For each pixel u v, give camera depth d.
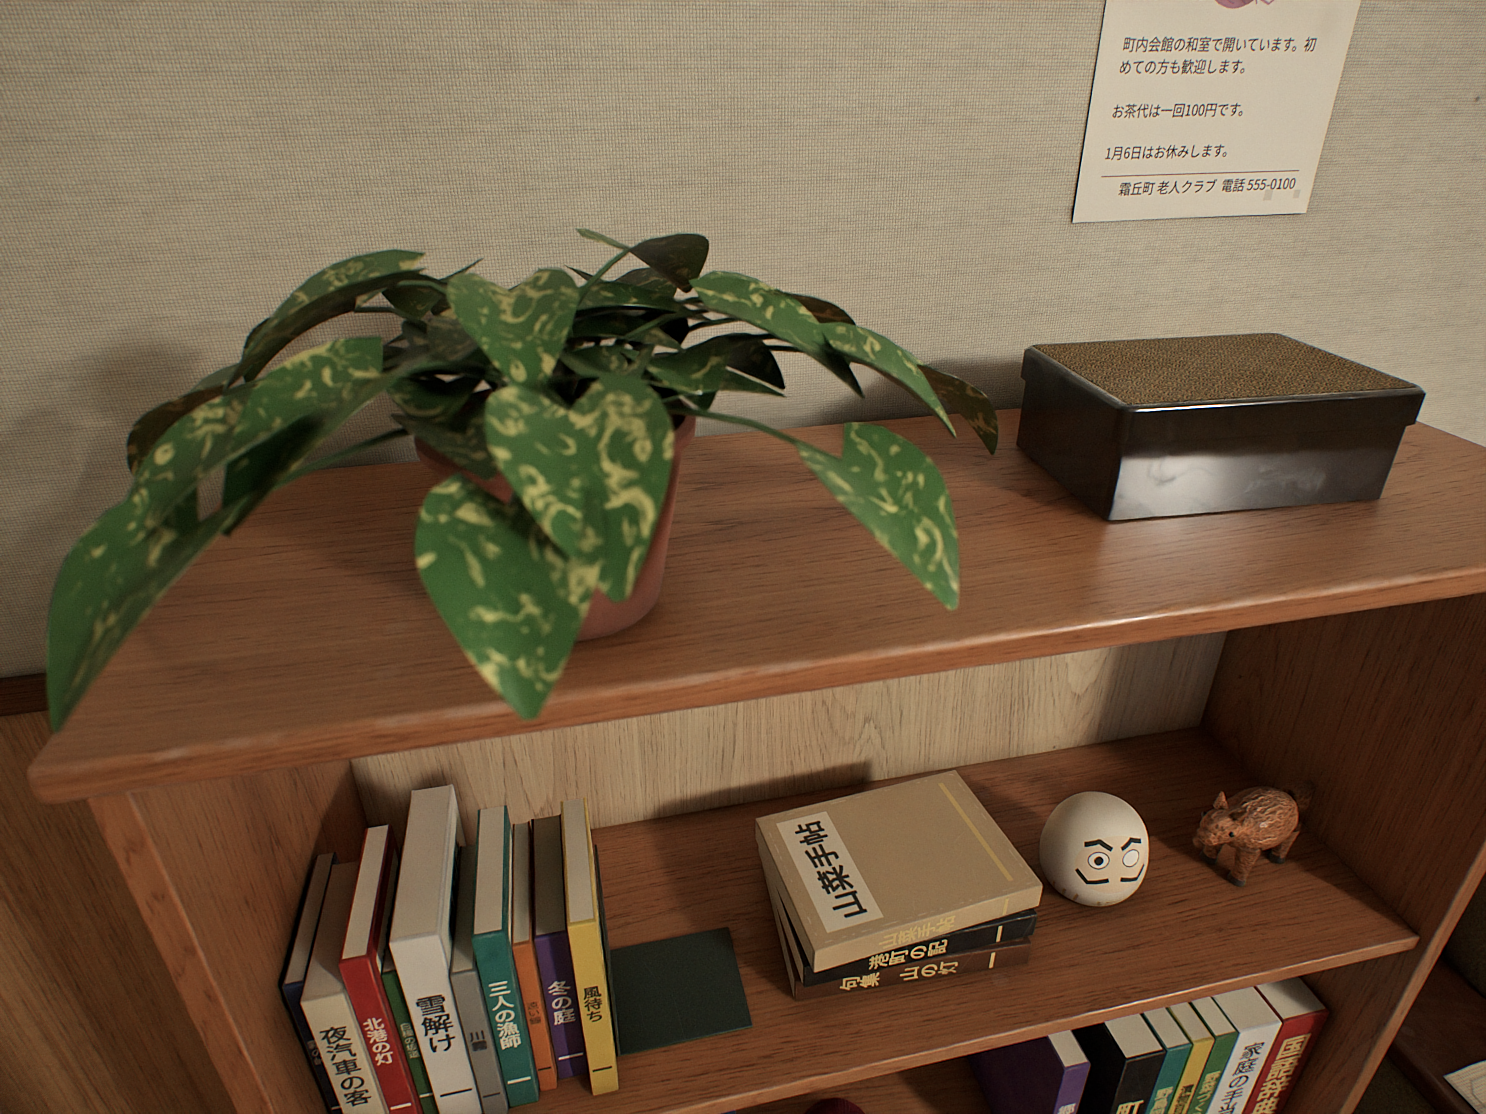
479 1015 0.581
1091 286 0.750
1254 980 0.731
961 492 0.612
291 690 0.420
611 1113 0.634
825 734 0.886
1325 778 0.840
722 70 0.612
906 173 0.672
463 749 0.797
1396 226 0.789
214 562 0.532
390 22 0.558
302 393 0.335
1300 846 0.847
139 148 0.559
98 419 0.627
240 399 0.345
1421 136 0.753
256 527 0.573
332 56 0.559
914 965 0.713
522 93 0.592
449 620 0.265
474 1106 0.629
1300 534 0.553
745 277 0.485
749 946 0.755
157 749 0.385
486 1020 0.585
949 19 0.629
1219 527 0.563
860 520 0.311
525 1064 0.620
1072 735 0.967
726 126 0.629
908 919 0.688
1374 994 0.813
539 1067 0.635
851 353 0.418
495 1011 0.588
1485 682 0.680
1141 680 0.951
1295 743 0.872
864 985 0.714
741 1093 0.646
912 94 0.647
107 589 0.296
